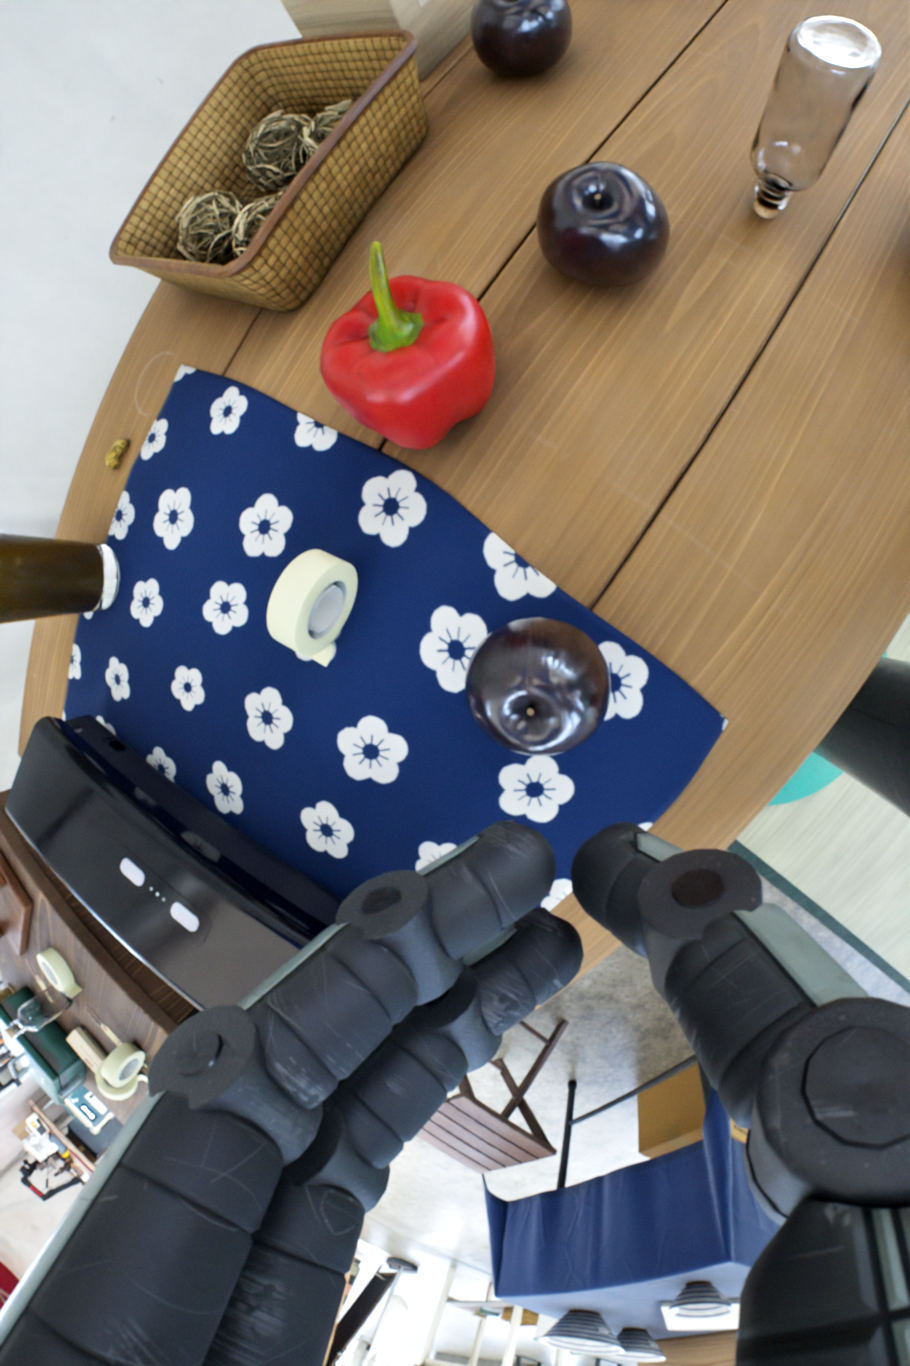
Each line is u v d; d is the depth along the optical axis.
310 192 0.162
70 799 0.270
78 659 0.360
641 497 0.203
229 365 0.261
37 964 0.457
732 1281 0.325
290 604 0.212
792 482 0.175
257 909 0.240
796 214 0.132
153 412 0.286
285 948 0.231
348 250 0.217
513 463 0.219
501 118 0.165
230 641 0.295
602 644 0.222
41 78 0.112
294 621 0.214
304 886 0.285
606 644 0.221
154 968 0.238
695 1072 0.972
